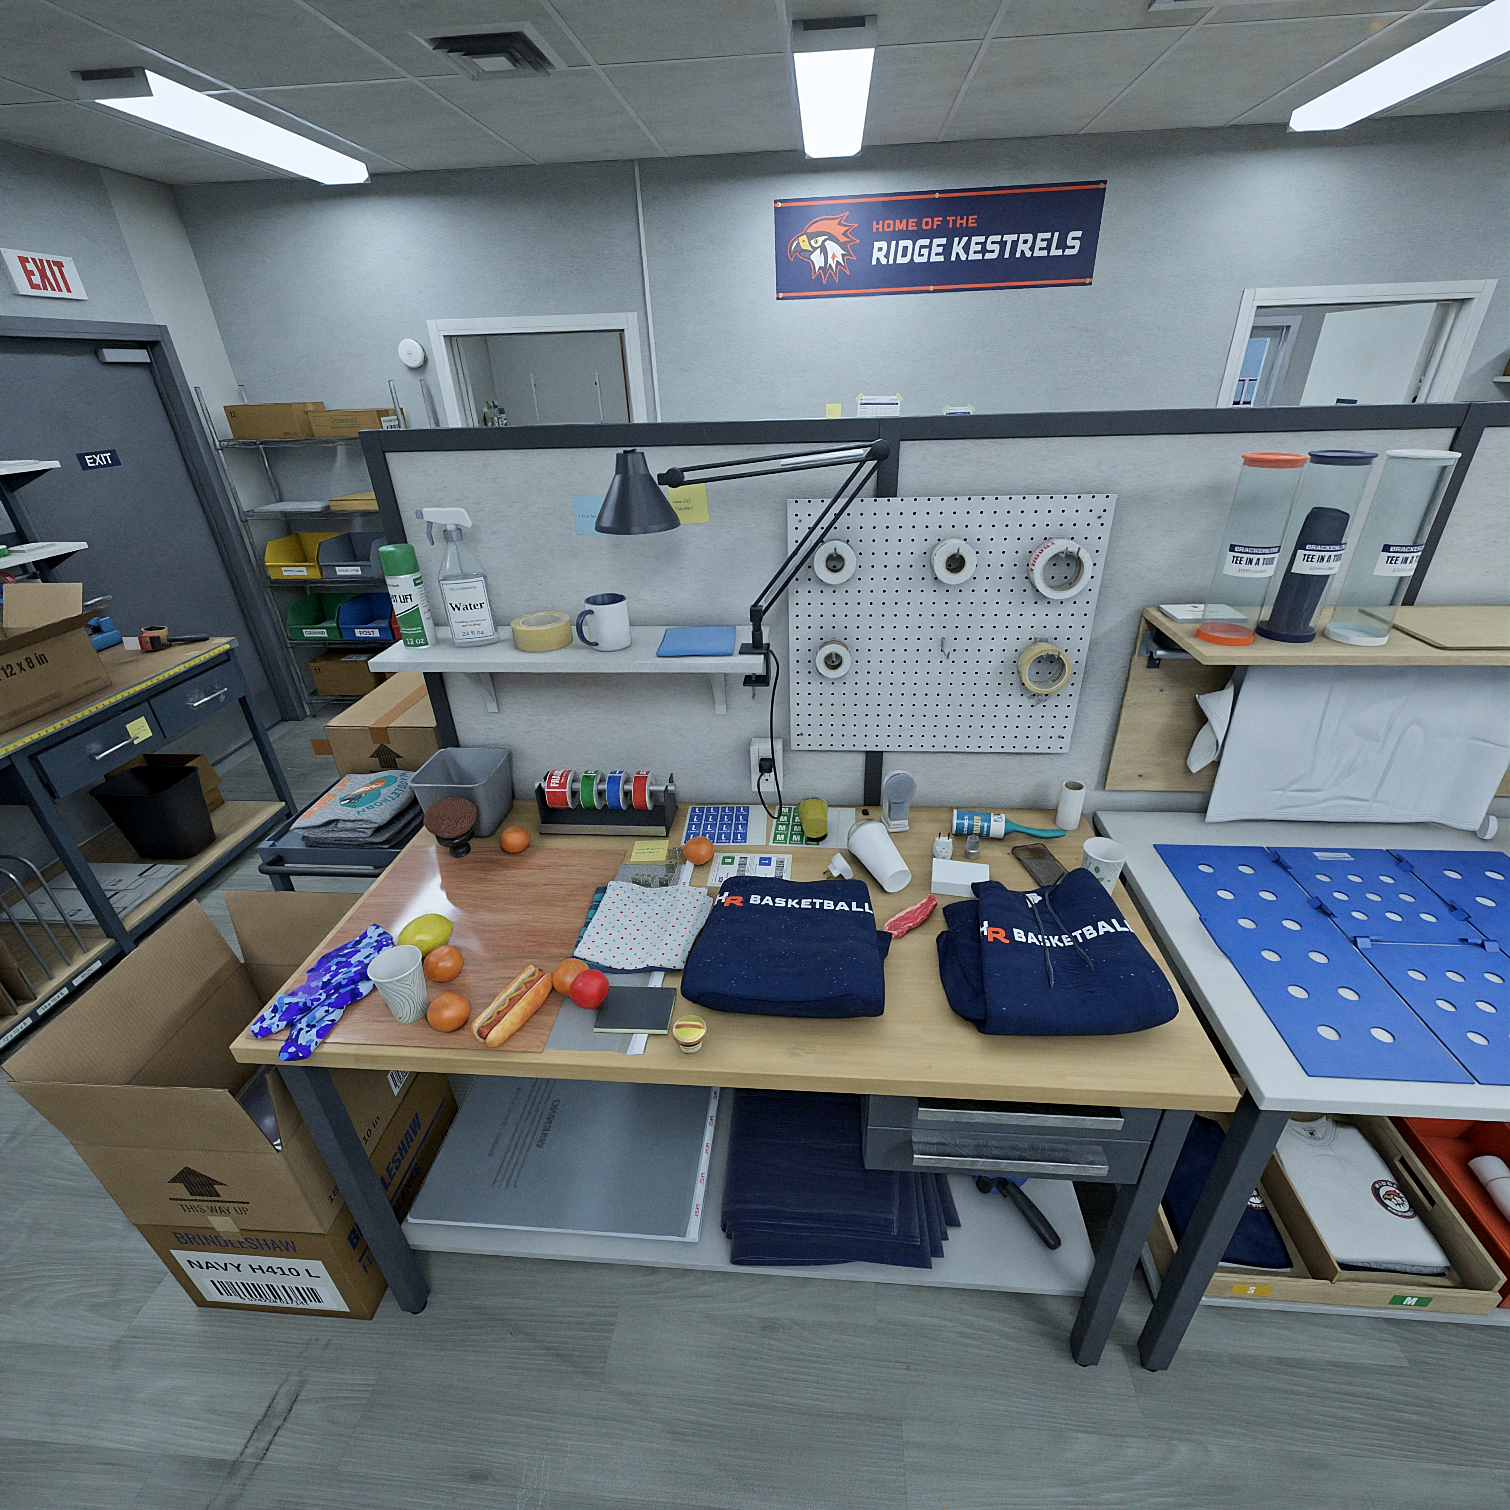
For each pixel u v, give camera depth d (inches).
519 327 145.39
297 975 51.03
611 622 55.30
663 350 145.73
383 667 56.05
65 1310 64.40
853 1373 58.79
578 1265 66.47
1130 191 128.28
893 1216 59.73
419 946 50.56
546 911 56.20
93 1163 54.15
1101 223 130.72
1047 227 131.52
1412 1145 62.87
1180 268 132.92
